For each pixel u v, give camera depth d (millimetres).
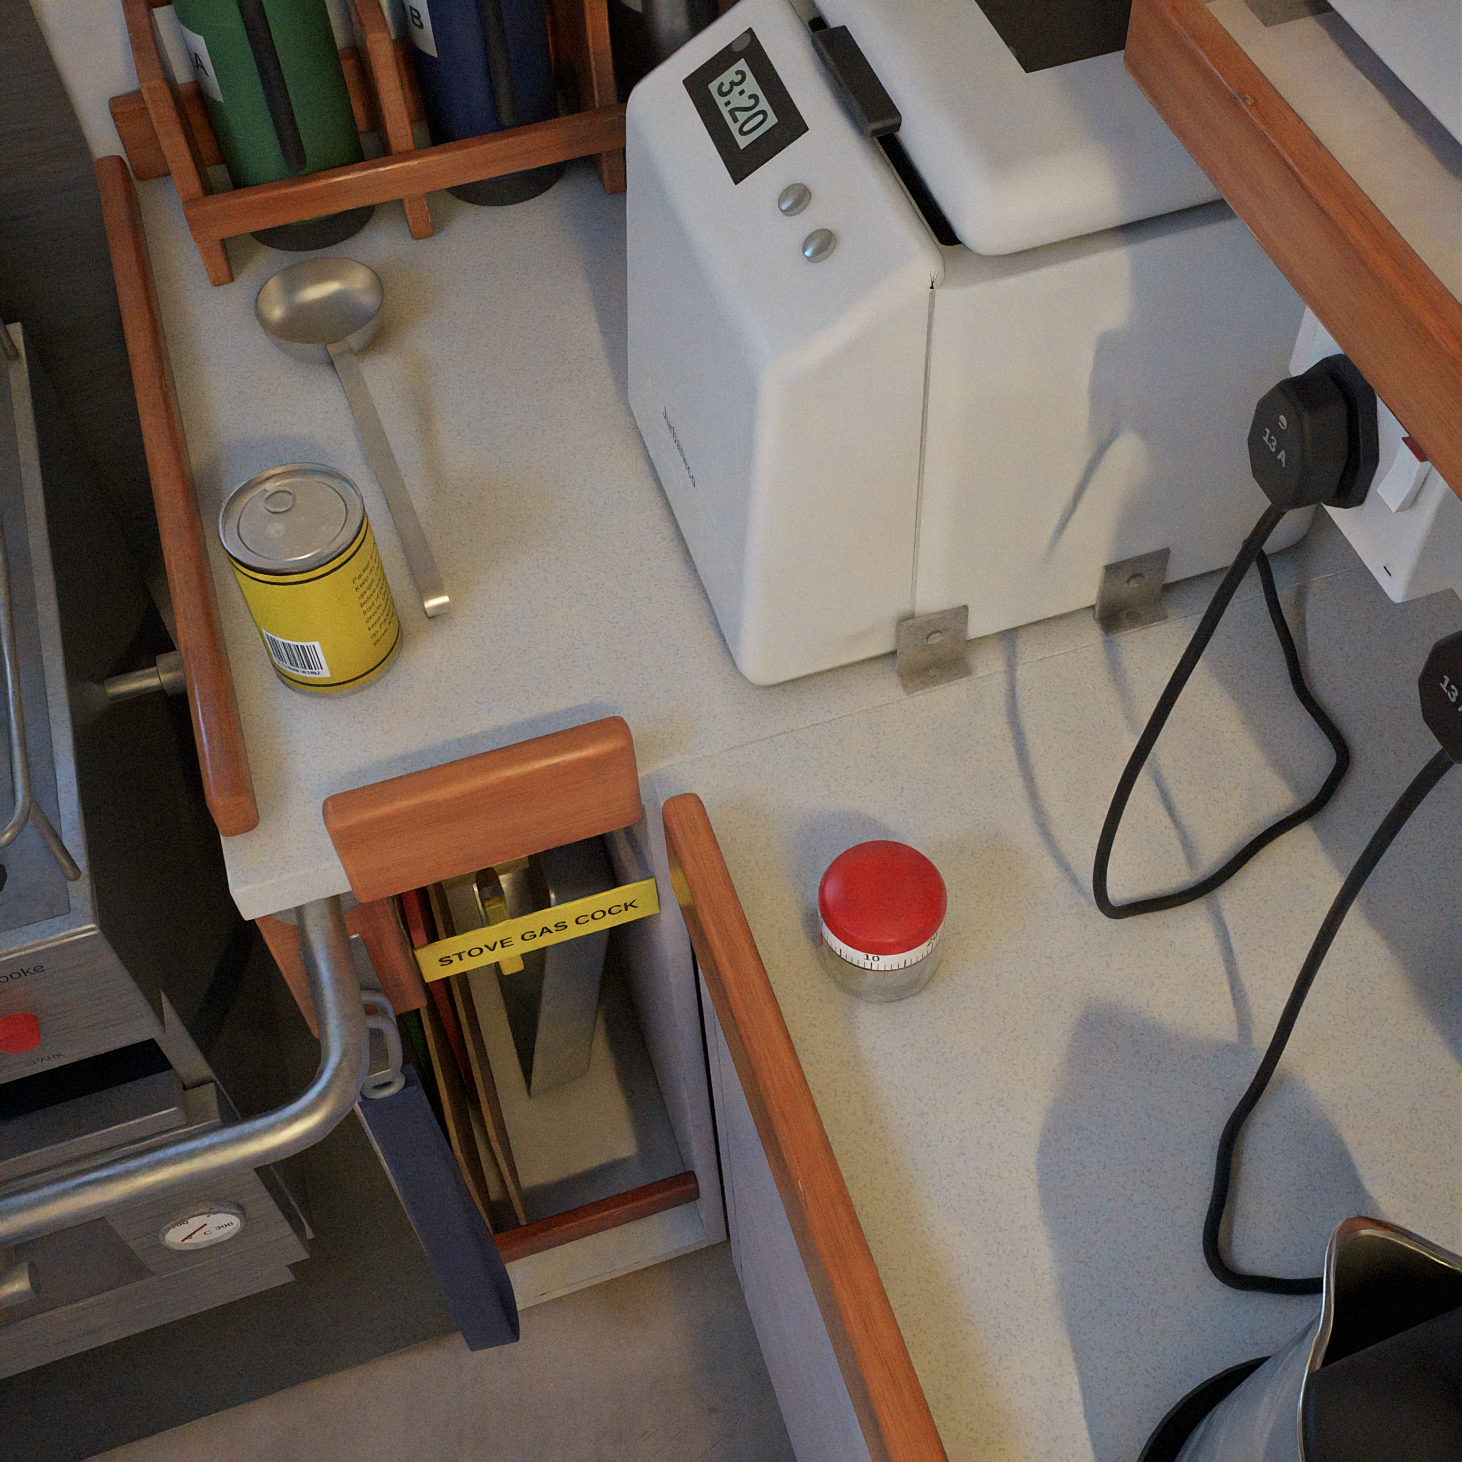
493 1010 1754
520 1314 1694
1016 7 830
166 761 1295
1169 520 964
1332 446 626
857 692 988
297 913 957
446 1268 1333
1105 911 864
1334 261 586
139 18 1129
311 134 1166
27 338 1226
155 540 1562
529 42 1173
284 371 1161
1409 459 599
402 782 914
